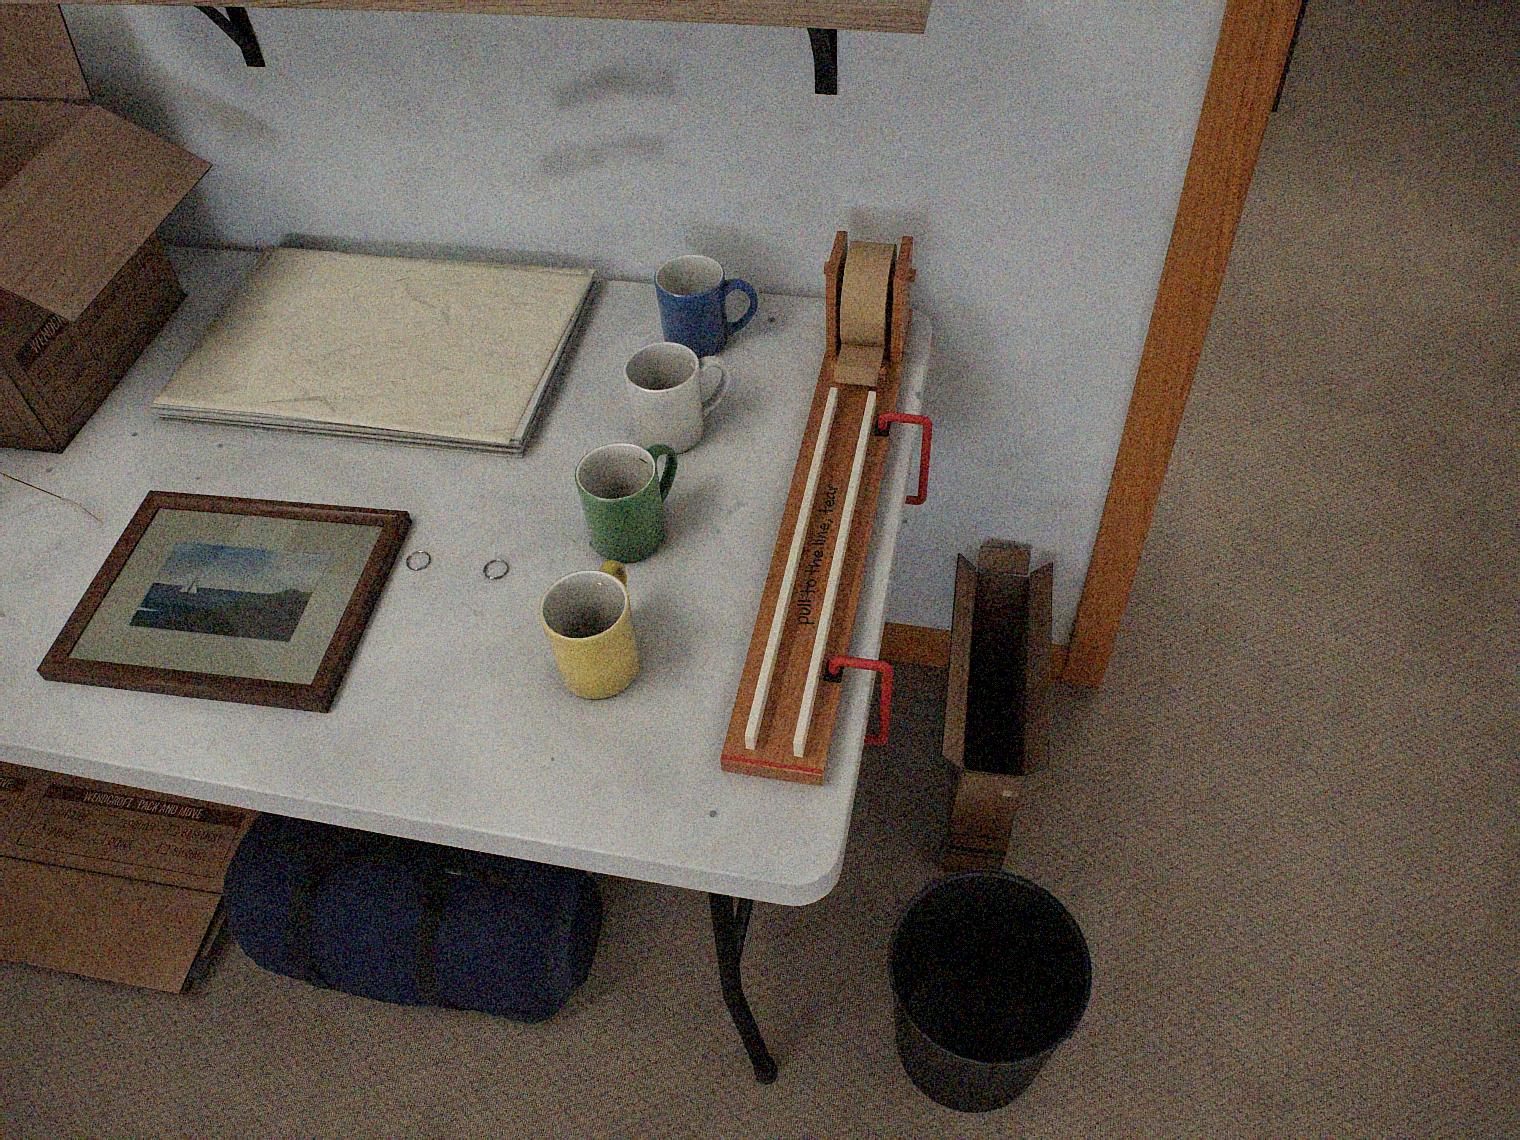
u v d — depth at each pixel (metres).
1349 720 1.892
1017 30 1.177
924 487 1.327
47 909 1.713
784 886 0.976
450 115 1.385
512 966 1.485
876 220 1.381
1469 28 3.343
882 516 1.224
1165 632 2.021
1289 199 2.819
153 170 1.308
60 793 1.838
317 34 1.335
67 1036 1.652
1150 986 1.635
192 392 1.359
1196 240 1.301
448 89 1.358
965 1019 1.615
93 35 1.391
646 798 1.027
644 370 1.286
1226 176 1.236
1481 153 2.922
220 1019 1.661
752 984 1.665
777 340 1.412
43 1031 1.657
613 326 1.443
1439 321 2.511
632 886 1.768
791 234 1.419
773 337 1.416
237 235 1.593
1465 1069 1.538
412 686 1.114
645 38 1.264
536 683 1.110
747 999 1.651
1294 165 2.912
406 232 1.532
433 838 1.047
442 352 1.382
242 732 1.089
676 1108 1.561
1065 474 1.626
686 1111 1.558
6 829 1.800
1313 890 1.712
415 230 1.527
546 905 1.520
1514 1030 1.566
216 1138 1.556
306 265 1.509
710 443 1.305
